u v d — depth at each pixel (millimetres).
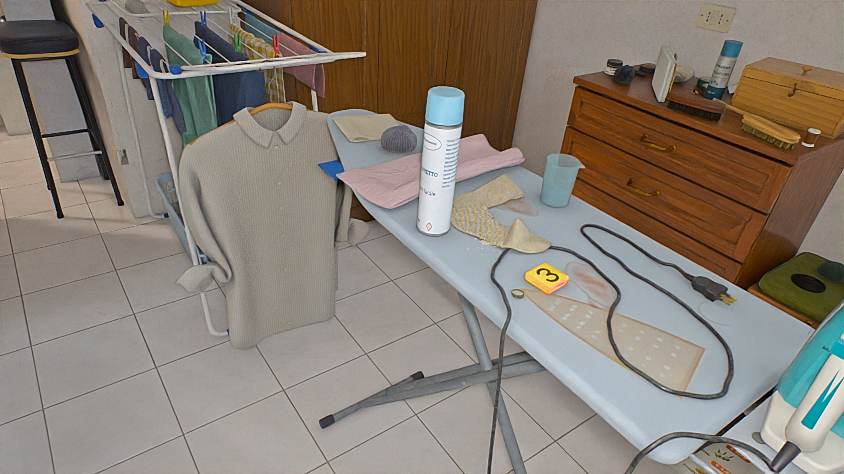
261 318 1732
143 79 1867
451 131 821
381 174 1082
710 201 1683
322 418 1648
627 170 1896
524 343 734
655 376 688
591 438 1691
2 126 3225
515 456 1157
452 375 1379
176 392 1724
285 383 1782
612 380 677
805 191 1652
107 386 1727
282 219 1596
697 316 786
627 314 786
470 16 2354
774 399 663
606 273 867
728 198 1643
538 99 2712
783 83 1626
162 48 2257
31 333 1893
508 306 761
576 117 2006
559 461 1614
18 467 1492
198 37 1731
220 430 1620
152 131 2388
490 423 1708
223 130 1376
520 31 2573
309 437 1620
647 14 2151
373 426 1667
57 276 2150
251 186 1492
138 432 1599
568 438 1684
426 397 1774
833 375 531
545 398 1808
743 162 1575
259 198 1522
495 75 2605
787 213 1658
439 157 841
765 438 627
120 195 2589
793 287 1641
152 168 2464
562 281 818
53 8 2854
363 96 2234
